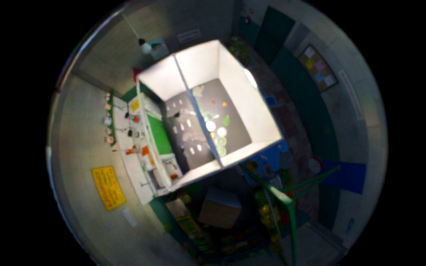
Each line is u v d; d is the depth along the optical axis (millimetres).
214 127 1826
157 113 2422
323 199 2256
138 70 1285
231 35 1384
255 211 2562
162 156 1973
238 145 1857
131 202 1103
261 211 1122
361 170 695
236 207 1838
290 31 1113
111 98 1179
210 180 2621
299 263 499
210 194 2110
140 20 394
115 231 506
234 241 1914
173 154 2552
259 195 1587
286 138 2674
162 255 850
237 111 1890
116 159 1188
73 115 366
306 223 1374
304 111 2420
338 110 1230
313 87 1693
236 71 1138
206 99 1904
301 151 2652
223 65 1388
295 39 1202
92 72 516
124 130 1553
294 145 2662
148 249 744
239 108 1746
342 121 1205
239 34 2815
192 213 2171
